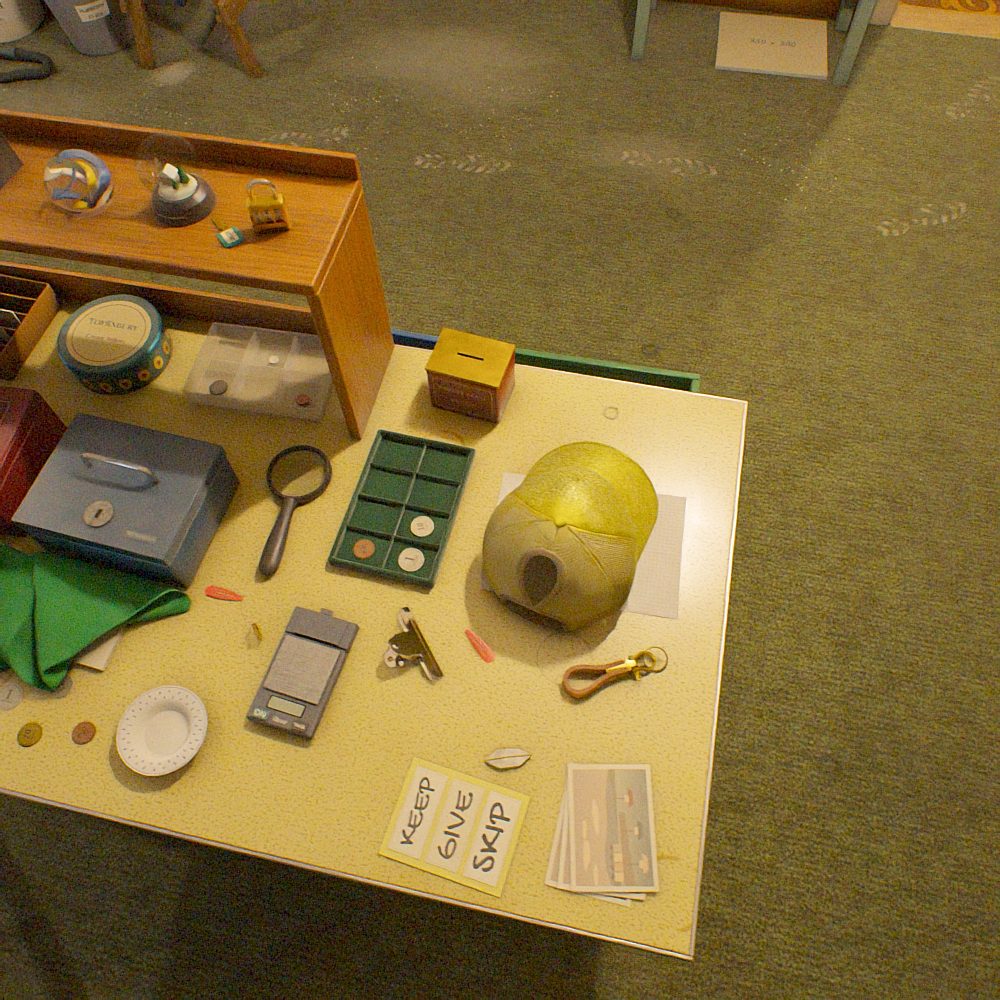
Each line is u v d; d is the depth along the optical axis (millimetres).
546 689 971
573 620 974
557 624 993
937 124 2561
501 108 2635
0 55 2798
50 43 2858
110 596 1013
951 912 1517
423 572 1040
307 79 2727
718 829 1596
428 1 2926
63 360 1153
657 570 1040
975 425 2026
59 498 1006
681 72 2705
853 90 2647
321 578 1044
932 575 1839
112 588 1017
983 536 1882
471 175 2488
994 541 1876
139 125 2634
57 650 972
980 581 1830
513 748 934
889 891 1537
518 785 920
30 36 2881
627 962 1491
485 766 930
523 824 900
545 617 1014
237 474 1120
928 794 1618
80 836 1612
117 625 1003
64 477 1020
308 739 948
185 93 2706
